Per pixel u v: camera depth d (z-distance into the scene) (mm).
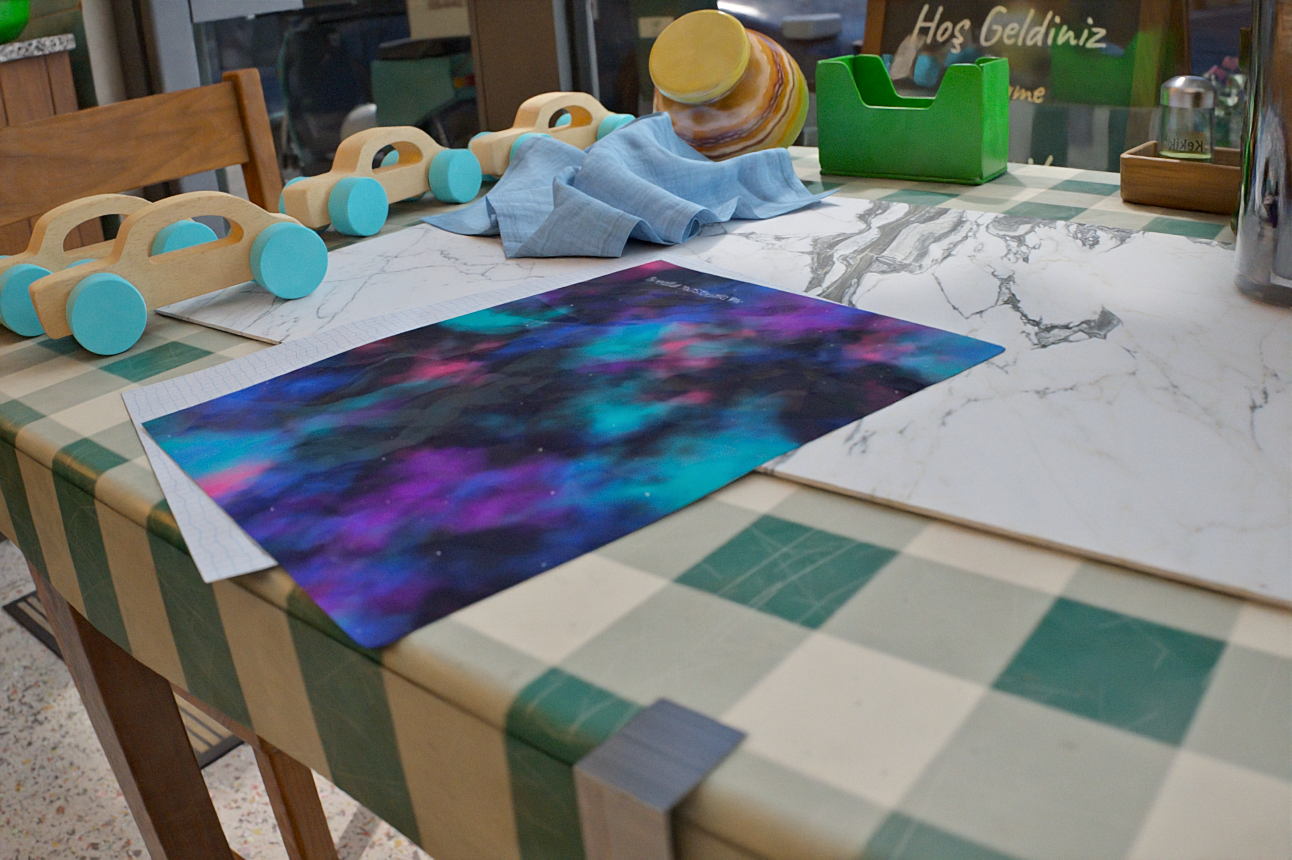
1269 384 371
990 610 261
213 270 558
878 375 403
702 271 556
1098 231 593
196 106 1074
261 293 591
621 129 682
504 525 320
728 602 275
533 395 407
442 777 271
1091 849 185
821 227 633
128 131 1026
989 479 320
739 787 211
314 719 312
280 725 332
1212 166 623
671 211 602
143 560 361
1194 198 638
